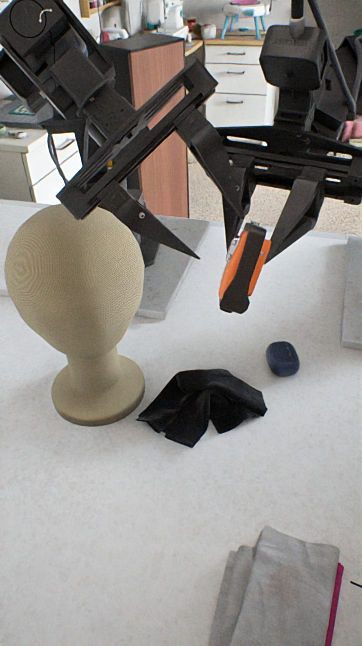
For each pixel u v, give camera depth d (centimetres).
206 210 310.6
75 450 68.8
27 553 57.8
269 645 48.2
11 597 54.1
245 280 38.3
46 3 37.1
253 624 49.7
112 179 39.6
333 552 55.1
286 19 366.2
